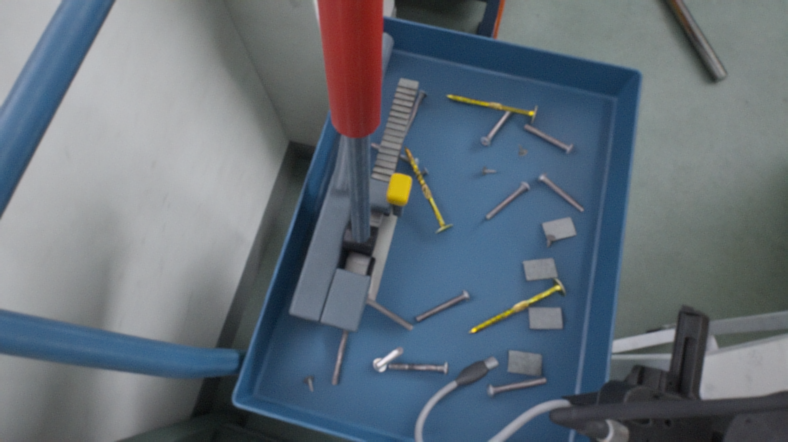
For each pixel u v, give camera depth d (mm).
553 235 456
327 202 411
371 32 192
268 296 399
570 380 423
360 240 391
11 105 228
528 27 1476
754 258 1247
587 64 474
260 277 1237
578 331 437
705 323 305
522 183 472
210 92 791
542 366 427
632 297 1217
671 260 1247
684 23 1445
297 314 382
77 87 512
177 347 304
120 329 701
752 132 1361
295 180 1321
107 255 631
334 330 438
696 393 295
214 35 761
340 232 403
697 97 1397
